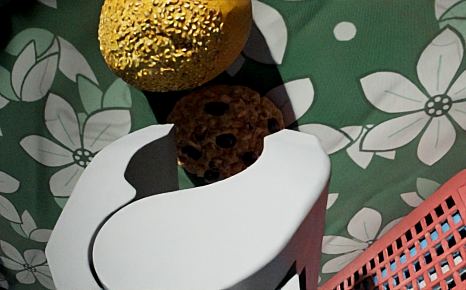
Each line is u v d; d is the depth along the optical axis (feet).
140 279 0.233
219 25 0.460
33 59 0.450
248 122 0.684
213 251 0.275
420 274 0.972
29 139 0.570
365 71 0.698
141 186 0.409
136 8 0.388
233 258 0.273
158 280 0.237
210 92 0.622
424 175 0.983
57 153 0.629
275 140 0.486
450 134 0.883
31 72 0.466
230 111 0.654
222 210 0.319
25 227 0.753
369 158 0.890
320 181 0.392
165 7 0.401
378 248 1.145
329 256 1.197
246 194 0.346
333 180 0.923
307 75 0.677
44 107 0.535
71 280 0.211
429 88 0.763
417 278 0.983
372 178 0.948
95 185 0.309
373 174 0.937
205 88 0.626
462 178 0.974
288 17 0.576
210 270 0.258
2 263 0.838
